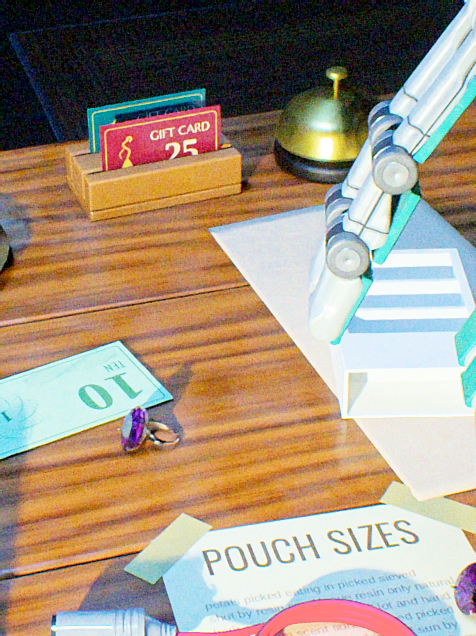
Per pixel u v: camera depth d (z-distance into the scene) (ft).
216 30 12.123
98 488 2.637
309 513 2.562
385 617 2.289
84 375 2.913
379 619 2.303
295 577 2.429
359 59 11.519
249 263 3.244
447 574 2.421
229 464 2.677
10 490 2.643
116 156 3.420
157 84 11.311
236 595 2.400
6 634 2.353
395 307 2.995
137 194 3.427
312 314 1.743
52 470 2.684
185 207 3.467
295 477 2.640
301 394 2.842
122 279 3.215
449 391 2.817
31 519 2.576
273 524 2.537
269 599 2.389
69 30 12.261
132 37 12.083
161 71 11.505
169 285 3.187
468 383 1.784
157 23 12.302
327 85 3.572
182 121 3.428
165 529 2.540
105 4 12.746
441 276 3.077
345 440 2.721
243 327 3.041
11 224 3.437
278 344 2.985
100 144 3.503
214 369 2.922
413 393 2.816
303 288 3.150
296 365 2.922
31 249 3.338
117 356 2.962
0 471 2.689
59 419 2.798
